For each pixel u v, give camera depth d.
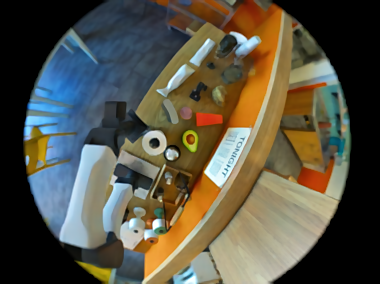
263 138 0.345
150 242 0.391
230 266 0.221
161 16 1.093
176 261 0.333
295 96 1.344
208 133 0.557
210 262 1.526
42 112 0.542
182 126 0.520
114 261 0.099
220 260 0.267
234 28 1.038
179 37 1.234
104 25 0.885
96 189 0.135
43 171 0.893
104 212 0.193
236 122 0.499
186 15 1.055
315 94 0.978
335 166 1.557
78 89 0.984
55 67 0.773
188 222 0.420
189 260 0.351
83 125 1.080
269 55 0.434
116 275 1.427
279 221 0.205
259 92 0.421
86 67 0.963
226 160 0.434
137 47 1.118
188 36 1.262
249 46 0.430
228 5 0.560
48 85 0.786
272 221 0.223
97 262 0.064
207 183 0.470
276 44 0.394
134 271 1.542
